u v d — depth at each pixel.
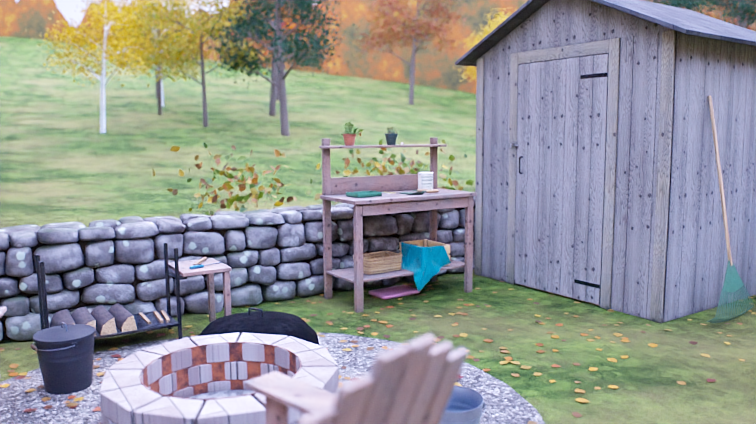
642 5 4.992
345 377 3.534
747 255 5.094
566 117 5.078
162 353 3.064
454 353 1.413
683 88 4.368
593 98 4.844
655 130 4.444
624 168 4.681
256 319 3.901
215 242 4.826
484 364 3.736
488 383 3.440
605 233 4.844
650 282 4.563
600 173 4.841
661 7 5.327
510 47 5.563
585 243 5.009
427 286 5.658
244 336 3.328
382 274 5.076
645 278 4.596
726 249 4.898
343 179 5.238
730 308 4.454
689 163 4.496
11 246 4.152
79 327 3.433
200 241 4.773
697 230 4.639
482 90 5.878
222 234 4.948
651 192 4.506
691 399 3.190
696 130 4.506
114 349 3.997
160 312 4.382
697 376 3.495
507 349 3.994
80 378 3.327
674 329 4.356
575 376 3.530
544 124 5.277
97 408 3.113
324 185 5.137
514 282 5.704
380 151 9.150
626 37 4.582
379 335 4.299
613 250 4.814
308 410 1.821
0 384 3.418
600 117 4.803
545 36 5.221
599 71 4.779
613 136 4.721
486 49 5.796
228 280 4.285
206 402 2.496
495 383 3.439
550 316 4.713
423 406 1.398
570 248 5.139
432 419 1.472
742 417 2.968
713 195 4.715
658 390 3.313
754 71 4.882
